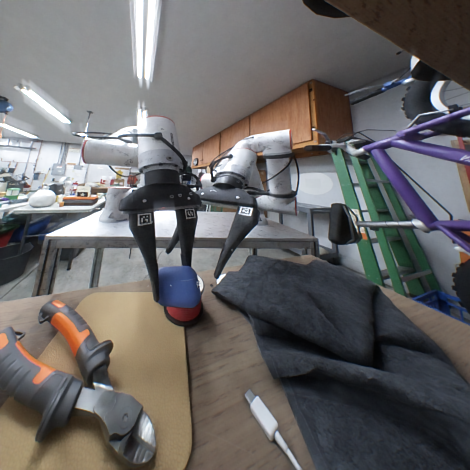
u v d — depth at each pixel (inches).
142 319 7.75
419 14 5.11
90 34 46.83
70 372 5.53
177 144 10.36
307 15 38.78
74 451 3.95
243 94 74.64
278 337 7.03
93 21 42.85
